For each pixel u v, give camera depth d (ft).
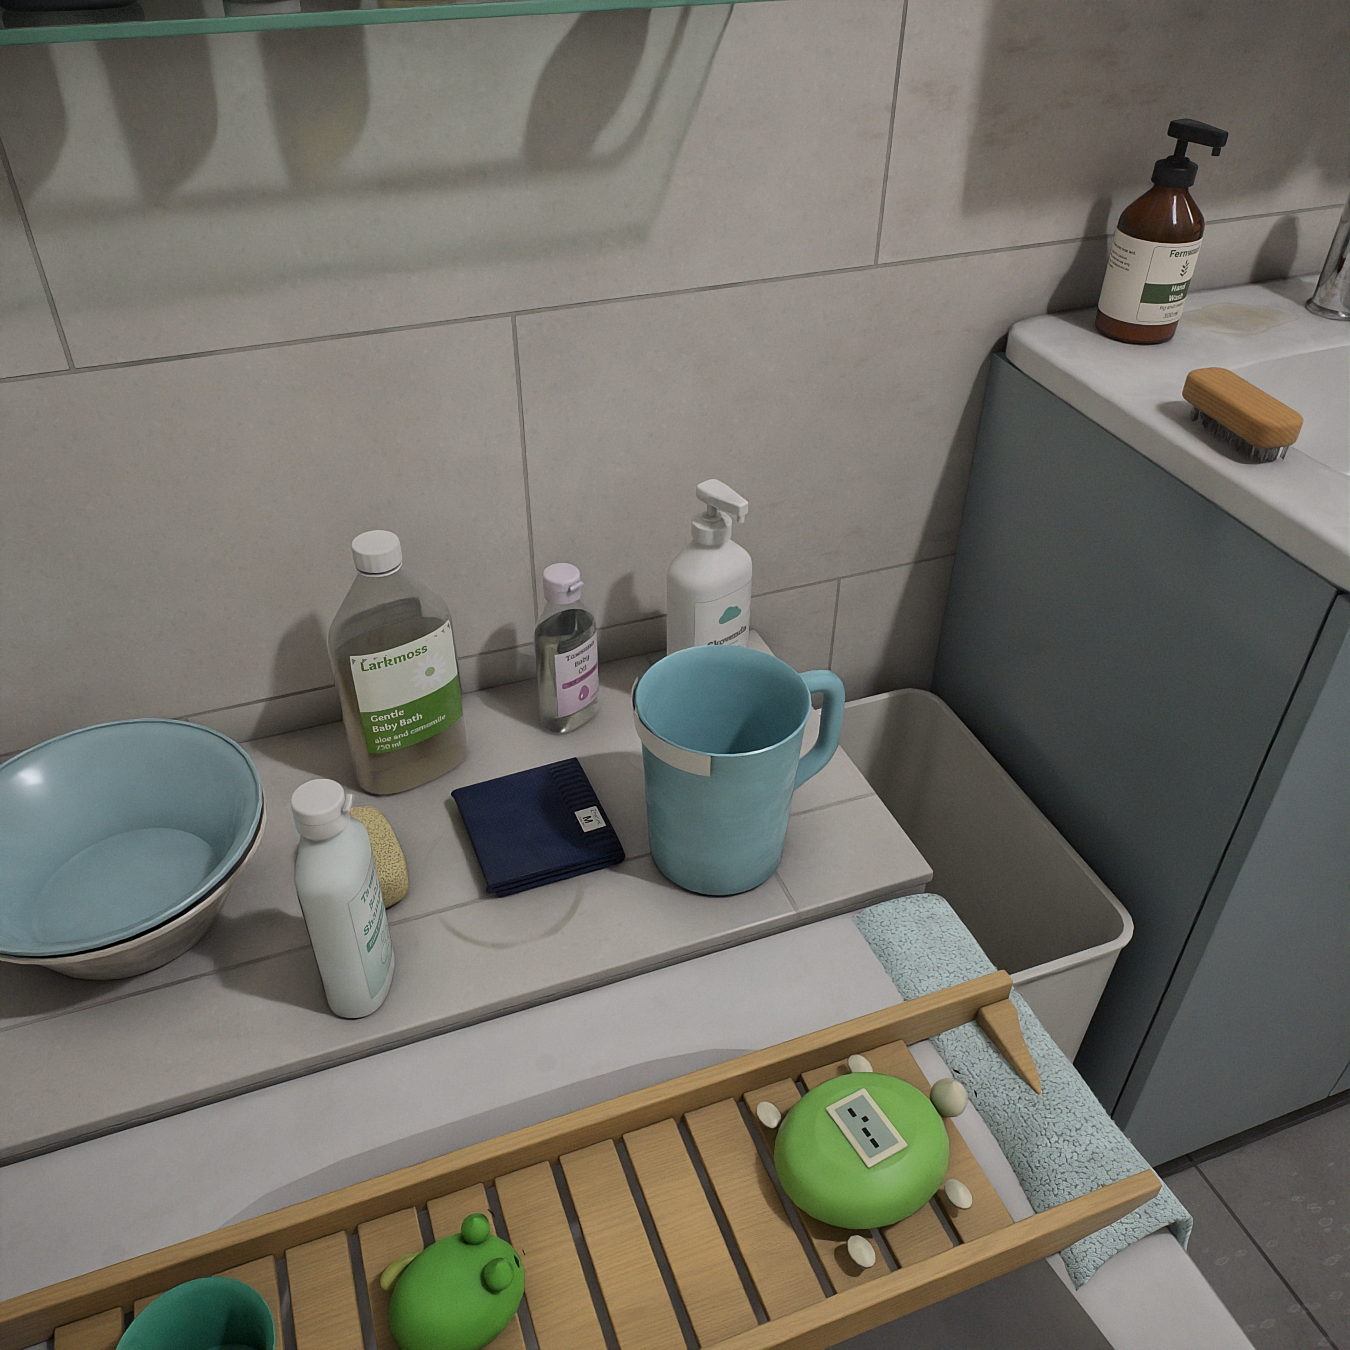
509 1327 2.066
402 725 2.995
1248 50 3.132
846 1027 2.464
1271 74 3.201
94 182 2.373
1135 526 3.002
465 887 2.872
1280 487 2.595
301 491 2.917
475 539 3.173
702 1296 2.107
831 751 2.962
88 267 2.459
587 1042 2.576
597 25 2.533
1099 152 3.154
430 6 2.041
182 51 2.296
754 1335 1.988
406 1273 2.009
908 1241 2.185
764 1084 2.438
